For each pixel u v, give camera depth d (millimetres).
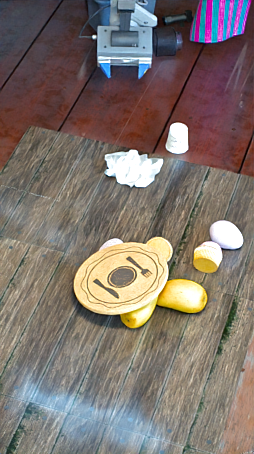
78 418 2040
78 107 2768
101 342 2184
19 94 2797
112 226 2441
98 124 2720
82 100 2792
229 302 2286
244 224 2470
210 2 2913
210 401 2088
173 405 2076
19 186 2525
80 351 2163
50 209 2472
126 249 2279
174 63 2940
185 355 2170
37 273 2318
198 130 2726
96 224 2443
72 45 2979
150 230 2438
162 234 2430
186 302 2211
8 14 3078
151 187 2549
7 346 2162
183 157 2642
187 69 2922
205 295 2234
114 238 2412
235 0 2940
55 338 2185
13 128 2690
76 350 2164
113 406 2066
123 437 2014
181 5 3165
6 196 2497
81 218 2455
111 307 2161
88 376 2117
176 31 3059
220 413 2068
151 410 2064
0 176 2548
